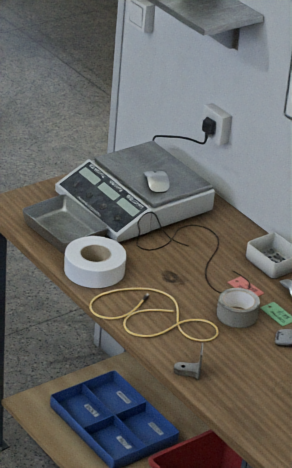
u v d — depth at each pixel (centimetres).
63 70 650.8
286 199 371.0
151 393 428.5
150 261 365.3
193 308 349.2
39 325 486.1
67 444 406.1
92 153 588.1
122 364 439.5
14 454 429.6
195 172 387.2
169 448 381.3
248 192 384.1
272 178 373.5
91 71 651.9
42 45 671.8
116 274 354.0
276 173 371.5
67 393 421.8
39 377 462.2
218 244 373.7
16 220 377.1
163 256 367.7
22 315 490.2
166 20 393.9
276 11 353.0
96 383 427.8
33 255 364.2
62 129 603.6
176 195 376.2
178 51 393.3
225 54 375.7
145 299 350.3
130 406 422.1
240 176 385.2
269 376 328.4
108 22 699.1
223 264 366.5
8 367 465.4
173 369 328.3
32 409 418.1
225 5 360.5
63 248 363.4
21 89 632.1
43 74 646.0
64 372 465.4
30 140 593.7
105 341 473.6
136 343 335.7
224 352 335.0
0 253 391.0
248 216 387.1
